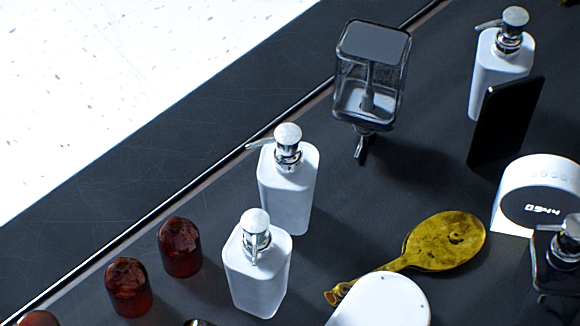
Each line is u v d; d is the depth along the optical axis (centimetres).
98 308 119.3
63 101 156.9
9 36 163.9
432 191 126.7
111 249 136.9
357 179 127.8
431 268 119.7
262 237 104.9
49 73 159.8
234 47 161.7
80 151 151.9
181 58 160.8
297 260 122.0
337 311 111.0
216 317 118.3
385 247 122.7
